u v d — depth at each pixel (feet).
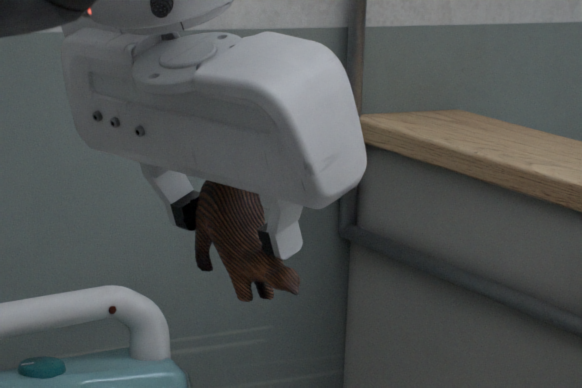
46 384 4.687
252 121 2.720
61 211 5.282
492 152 5.129
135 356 4.883
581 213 4.758
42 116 5.183
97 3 2.701
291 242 2.903
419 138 5.360
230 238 2.977
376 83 5.793
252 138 2.729
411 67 5.854
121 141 3.016
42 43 5.134
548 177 4.801
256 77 2.632
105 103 2.994
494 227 5.121
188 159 2.890
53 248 5.294
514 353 5.078
